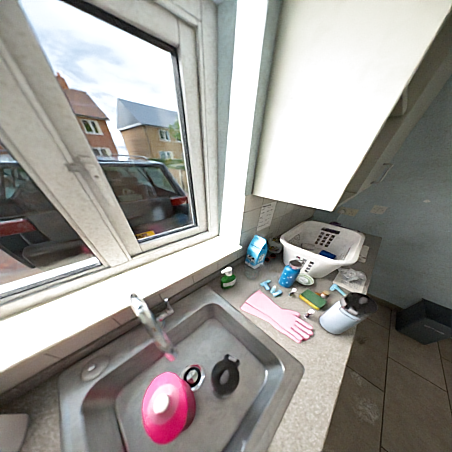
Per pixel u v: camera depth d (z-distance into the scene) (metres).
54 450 0.323
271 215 0.894
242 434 0.388
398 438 0.805
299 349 0.512
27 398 0.389
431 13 0.239
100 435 0.371
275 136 0.477
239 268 0.878
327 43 0.322
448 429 0.839
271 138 0.488
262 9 0.333
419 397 0.950
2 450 0.296
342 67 0.324
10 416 0.330
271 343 0.524
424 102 0.627
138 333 0.538
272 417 0.374
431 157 0.956
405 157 1.026
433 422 0.860
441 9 0.232
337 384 0.435
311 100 0.381
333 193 0.442
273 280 0.800
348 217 1.416
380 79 0.298
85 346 0.463
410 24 0.254
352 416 0.869
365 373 1.049
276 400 0.400
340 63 0.323
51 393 0.399
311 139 0.418
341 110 0.354
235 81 0.439
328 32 0.315
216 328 0.701
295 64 0.371
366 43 0.290
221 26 0.400
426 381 1.022
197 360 0.588
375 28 0.277
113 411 0.458
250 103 0.440
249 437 0.347
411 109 0.486
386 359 1.129
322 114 0.379
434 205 1.037
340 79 0.333
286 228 1.230
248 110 0.452
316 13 0.314
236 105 0.470
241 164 0.559
